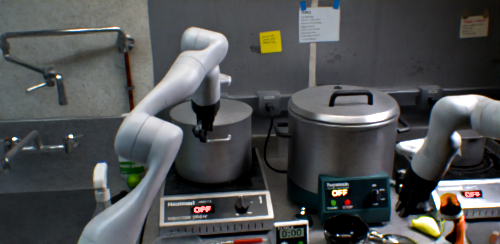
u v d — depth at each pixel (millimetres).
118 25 1687
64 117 1775
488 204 1447
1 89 1726
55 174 1781
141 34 1706
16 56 1690
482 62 1875
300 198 1517
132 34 1703
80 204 1696
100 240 806
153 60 1742
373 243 1361
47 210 1691
